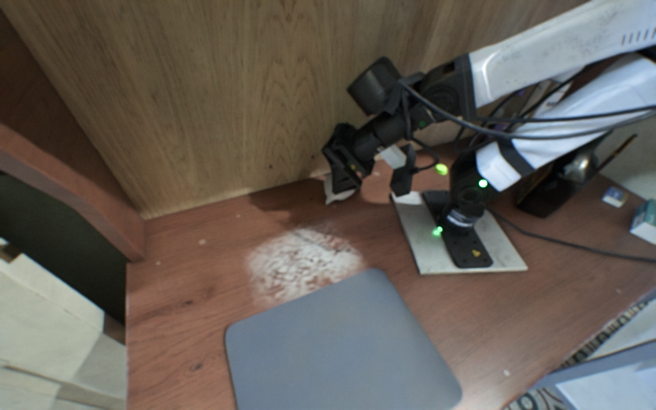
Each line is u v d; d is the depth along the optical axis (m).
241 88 0.421
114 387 0.597
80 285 0.588
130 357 0.353
